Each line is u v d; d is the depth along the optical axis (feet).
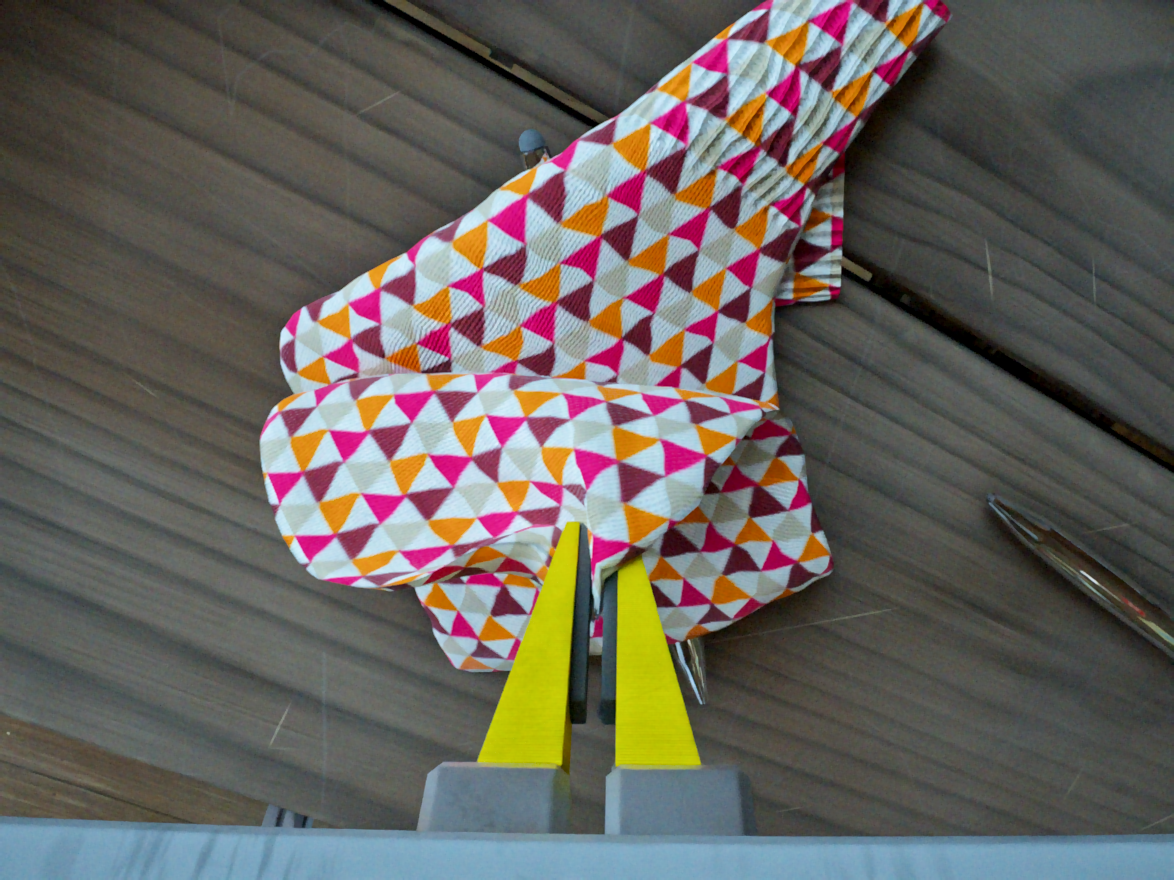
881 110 0.500
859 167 0.513
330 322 0.501
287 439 0.486
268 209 0.501
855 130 0.470
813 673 0.680
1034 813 0.771
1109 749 0.743
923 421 0.590
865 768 0.730
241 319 0.528
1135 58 0.495
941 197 0.524
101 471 0.565
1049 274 0.550
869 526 0.624
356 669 0.648
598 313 0.490
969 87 0.497
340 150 0.489
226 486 0.576
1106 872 0.208
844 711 0.700
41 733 4.352
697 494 0.409
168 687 0.644
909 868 0.211
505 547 0.413
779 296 0.537
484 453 0.455
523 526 0.452
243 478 0.574
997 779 0.748
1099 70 0.497
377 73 0.473
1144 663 0.702
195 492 0.576
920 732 0.716
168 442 0.559
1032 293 0.555
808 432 0.588
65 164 0.482
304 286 0.522
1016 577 0.653
